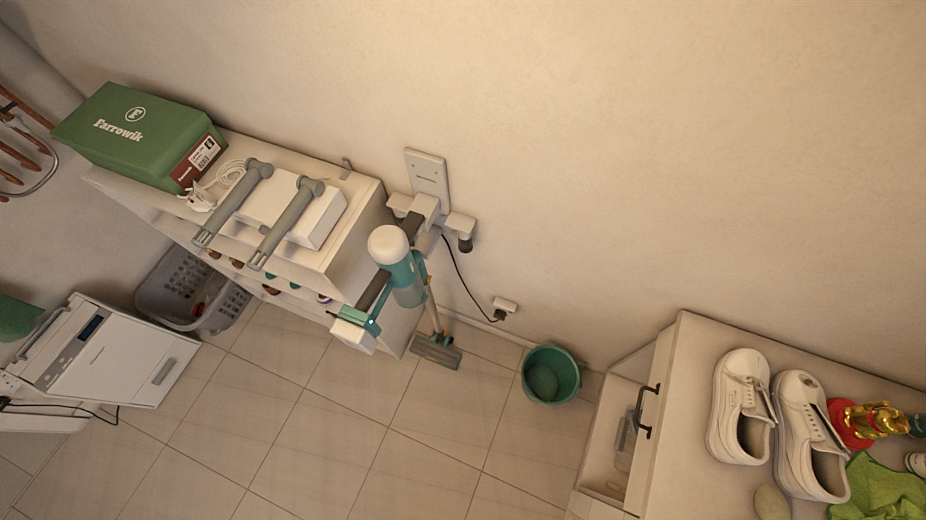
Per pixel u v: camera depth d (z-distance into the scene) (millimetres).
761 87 472
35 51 1200
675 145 589
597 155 667
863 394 885
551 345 1586
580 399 1746
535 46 541
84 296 1478
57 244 1436
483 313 1594
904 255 597
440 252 1304
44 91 1260
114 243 1623
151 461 1692
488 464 1644
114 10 856
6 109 1057
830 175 533
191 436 1731
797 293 770
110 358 1487
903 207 532
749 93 483
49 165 1336
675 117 550
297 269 1185
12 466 1701
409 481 1626
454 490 1606
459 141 778
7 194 1139
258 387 1815
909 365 828
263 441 1712
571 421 1707
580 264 1007
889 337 775
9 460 1712
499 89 629
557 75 566
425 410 1747
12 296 1363
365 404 1767
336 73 749
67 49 1104
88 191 1471
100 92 1031
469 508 1577
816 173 539
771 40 427
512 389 1774
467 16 543
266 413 1763
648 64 501
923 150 461
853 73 423
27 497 1647
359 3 593
